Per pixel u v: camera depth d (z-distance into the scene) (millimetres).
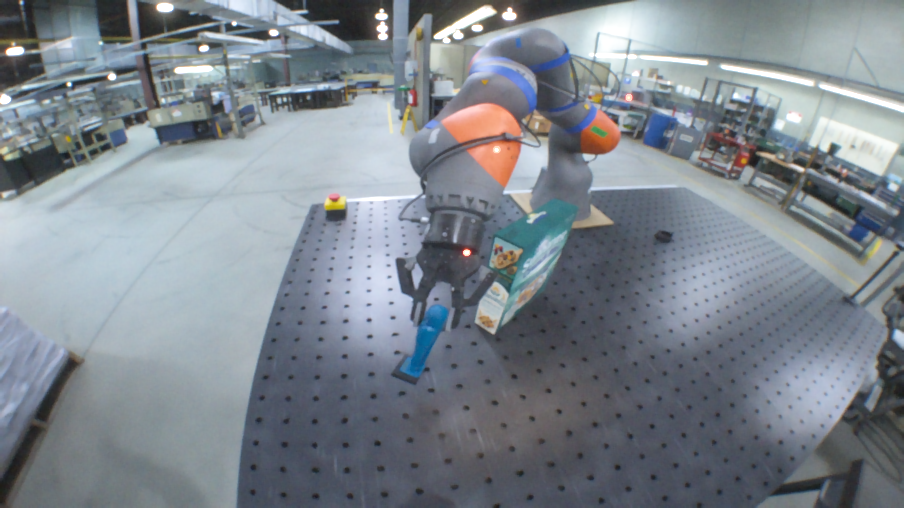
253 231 2171
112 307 1210
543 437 356
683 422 339
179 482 490
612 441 334
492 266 472
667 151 5325
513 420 390
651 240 904
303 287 664
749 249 848
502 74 442
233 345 1199
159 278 1539
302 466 286
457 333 569
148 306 1301
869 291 1299
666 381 429
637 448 312
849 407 505
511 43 539
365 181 3159
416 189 3005
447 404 419
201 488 503
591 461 305
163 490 429
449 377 471
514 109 472
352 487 267
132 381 835
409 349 527
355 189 2963
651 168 4156
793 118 4097
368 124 5993
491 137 357
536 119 5370
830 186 2242
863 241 1871
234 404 905
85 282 1325
